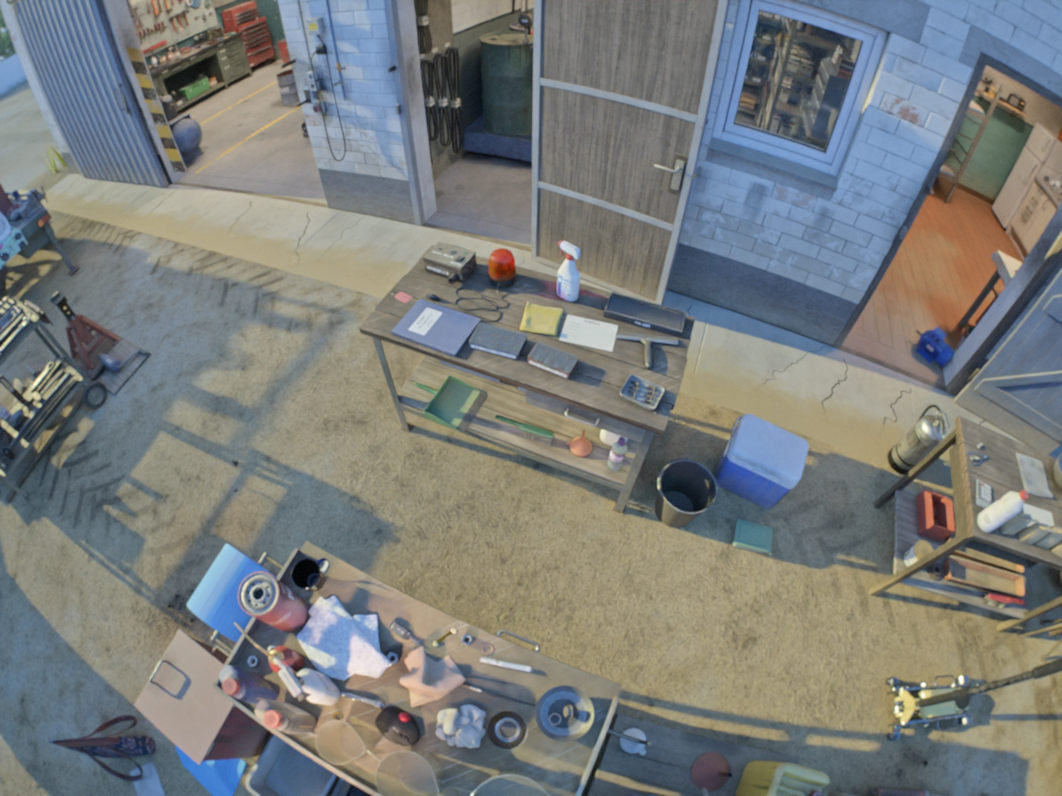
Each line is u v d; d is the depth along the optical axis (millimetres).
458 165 4421
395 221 3835
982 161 4558
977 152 4521
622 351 1921
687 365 2910
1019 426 2471
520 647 1248
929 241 4016
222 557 1311
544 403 1909
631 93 2232
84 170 5017
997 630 1793
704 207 2744
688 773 1500
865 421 2657
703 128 2183
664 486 2343
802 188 2370
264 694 1053
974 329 2589
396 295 2116
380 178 3553
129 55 3386
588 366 1874
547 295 2113
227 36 6391
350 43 2700
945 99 1629
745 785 1389
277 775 1551
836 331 2937
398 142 3230
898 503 2083
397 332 1957
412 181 3460
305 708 1114
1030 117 3750
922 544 1833
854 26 1660
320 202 4081
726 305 3203
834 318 2875
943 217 4393
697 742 1573
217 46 6245
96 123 4093
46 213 3151
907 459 2325
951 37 1405
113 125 4044
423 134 3321
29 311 2149
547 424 2338
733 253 2888
